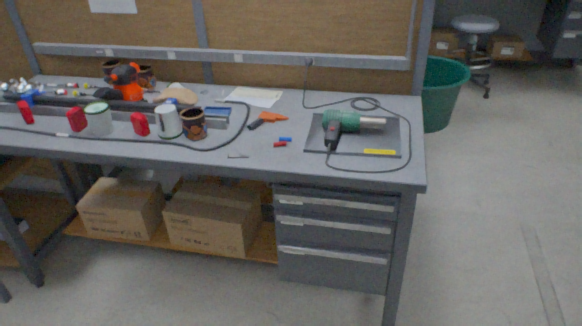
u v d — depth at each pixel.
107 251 2.340
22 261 2.032
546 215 2.433
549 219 2.405
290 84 1.840
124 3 1.787
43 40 1.981
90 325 1.961
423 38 1.603
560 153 2.926
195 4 1.717
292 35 1.714
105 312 2.016
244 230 1.975
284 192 1.421
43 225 2.359
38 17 1.916
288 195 1.409
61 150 1.504
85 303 2.063
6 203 2.532
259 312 1.981
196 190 2.132
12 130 1.632
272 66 1.809
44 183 2.678
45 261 2.299
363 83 1.766
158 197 2.235
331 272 1.616
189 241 2.090
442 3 4.057
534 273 2.100
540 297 1.986
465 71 3.123
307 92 1.799
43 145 1.532
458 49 3.816
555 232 2.321
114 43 1.909
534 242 2.267
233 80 1.888
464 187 2.668
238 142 1.495
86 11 1.848
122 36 1.881
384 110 1.642
